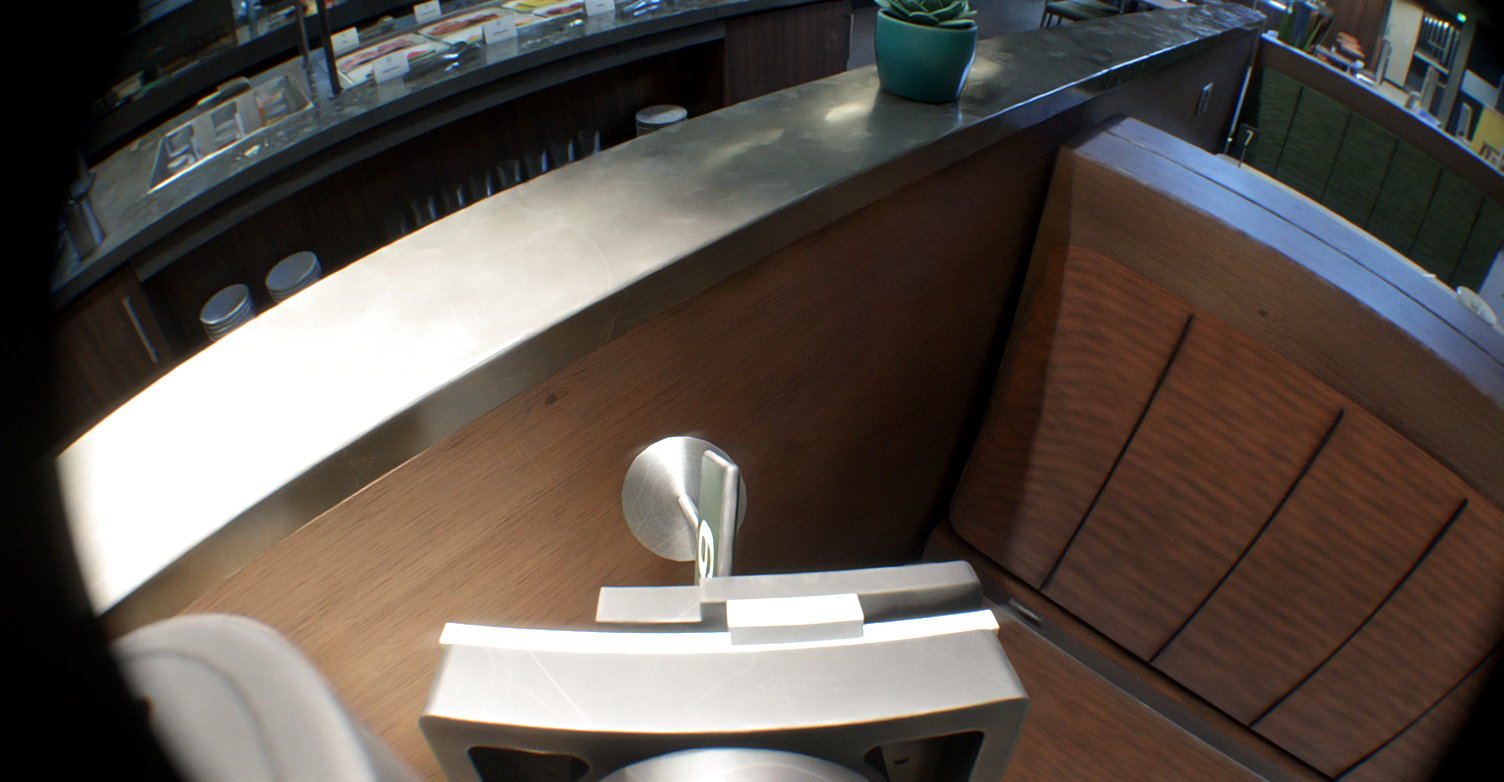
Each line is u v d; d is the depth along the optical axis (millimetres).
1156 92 972
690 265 339
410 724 358
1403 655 499
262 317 280
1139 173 621
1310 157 1774
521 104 1642
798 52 2079
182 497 189
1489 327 479
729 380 460
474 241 336
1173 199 592
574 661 99
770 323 464
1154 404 681
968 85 561
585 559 431
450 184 1595
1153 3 3962
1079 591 840
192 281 1091
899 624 114
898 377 679
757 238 369
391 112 1189
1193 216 584
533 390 330
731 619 107
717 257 352
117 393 871
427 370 260
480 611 370
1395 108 1474
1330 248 553
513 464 342
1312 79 1670
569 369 343
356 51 1622
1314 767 626
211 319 1118
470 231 344
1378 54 8036
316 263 1295
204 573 183
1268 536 616
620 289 311
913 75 496
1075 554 821
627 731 87
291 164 1053
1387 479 501
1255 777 671
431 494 304
